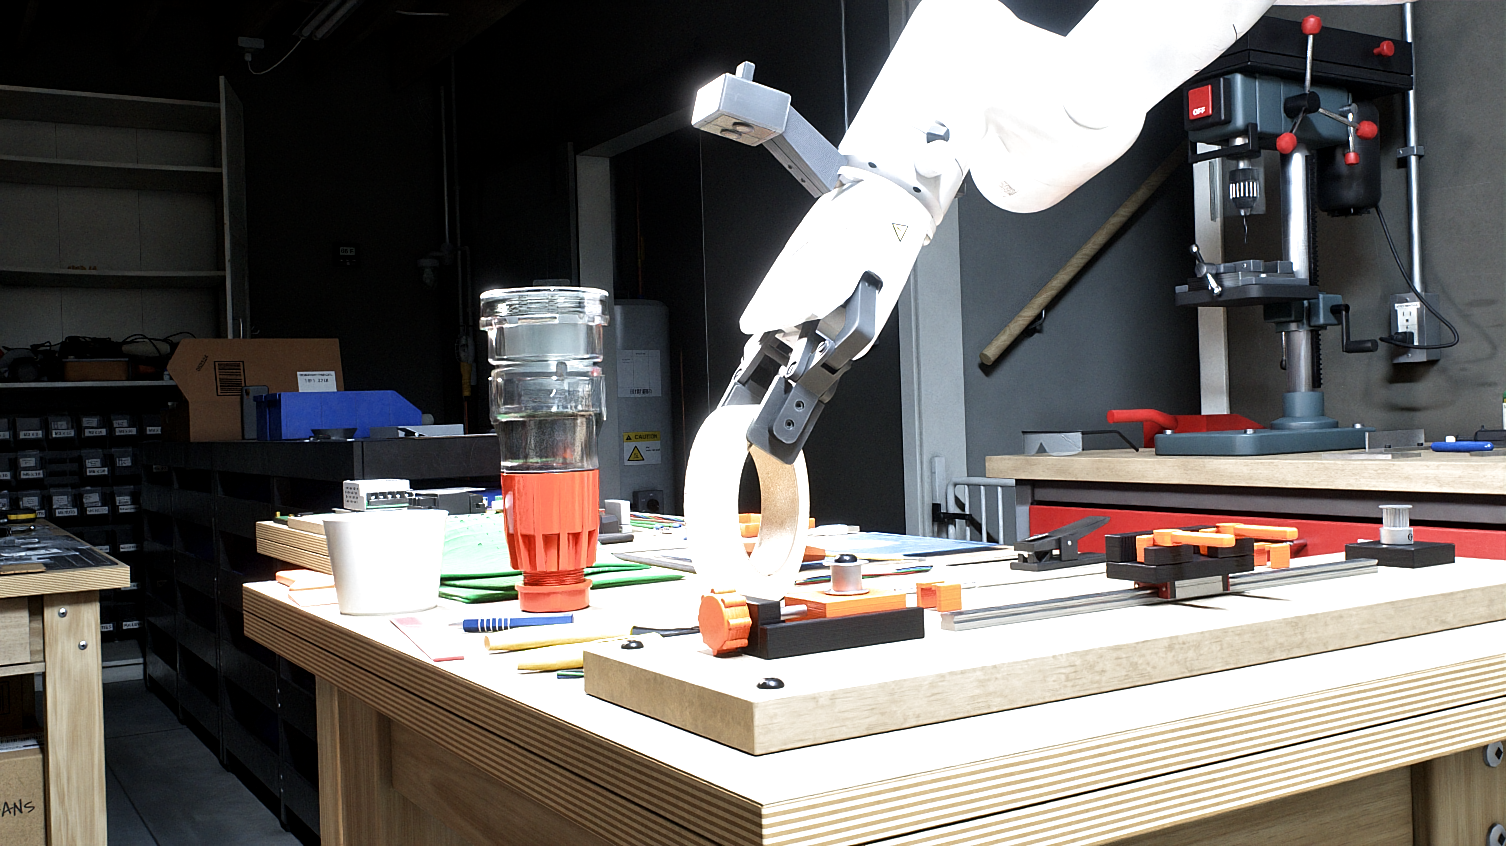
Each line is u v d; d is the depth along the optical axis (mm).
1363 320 2547
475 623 714
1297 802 593
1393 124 2485
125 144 6160
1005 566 934
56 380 5559
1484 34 2338
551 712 514
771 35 4237
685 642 551
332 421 3740
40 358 5596
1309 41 2159
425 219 6885
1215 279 2210
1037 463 2349
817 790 396
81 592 2457
